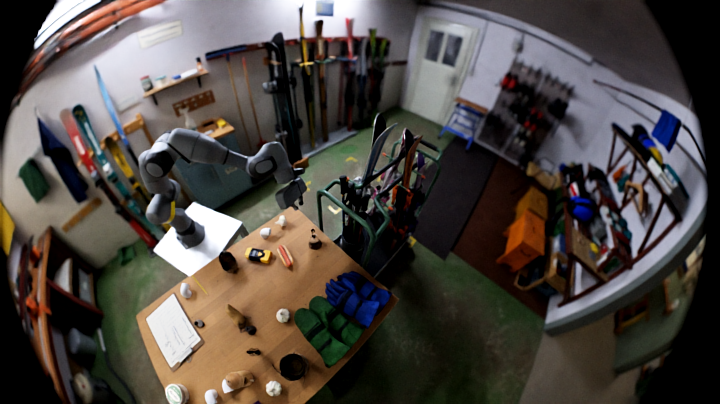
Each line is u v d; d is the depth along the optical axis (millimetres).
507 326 1343
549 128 2349
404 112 4153
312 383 587
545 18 1181
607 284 809
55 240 653
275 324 728
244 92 1828
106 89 789
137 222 1387
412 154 1037
